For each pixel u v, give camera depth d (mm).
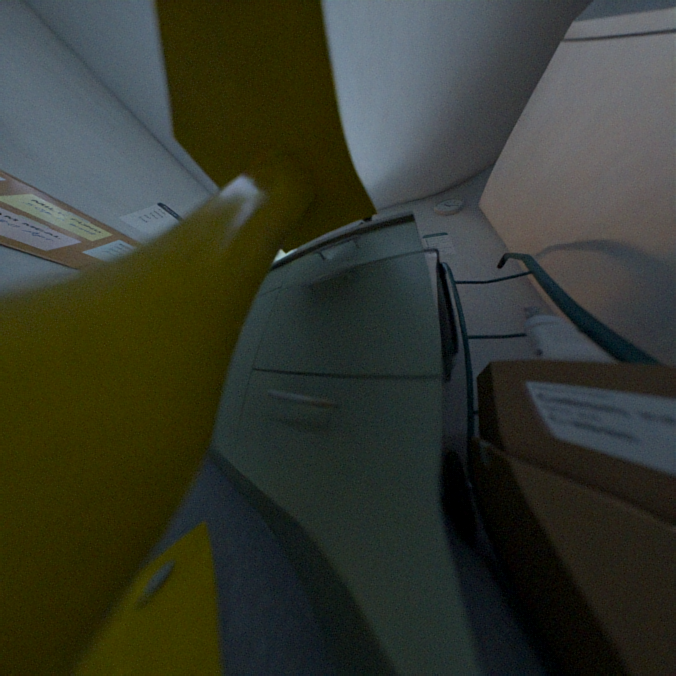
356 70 926
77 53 1183
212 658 196
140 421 88
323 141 238
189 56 219
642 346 430
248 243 170
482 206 960
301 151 251
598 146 511
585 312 412
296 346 415
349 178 286
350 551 181
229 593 234
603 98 528
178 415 102
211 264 134
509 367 293
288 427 324
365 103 982
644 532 190
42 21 1146
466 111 986
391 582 159
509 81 942
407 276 344
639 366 235
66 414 78
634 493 206
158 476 95
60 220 978
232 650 207
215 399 143
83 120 1128
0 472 72
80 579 85
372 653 192
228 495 362
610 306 459
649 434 215
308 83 206
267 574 247
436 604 145
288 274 615
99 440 81
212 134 258
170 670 194
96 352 84
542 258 596
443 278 530
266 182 200
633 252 434
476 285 792
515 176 724
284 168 233
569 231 529
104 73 1198
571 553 195
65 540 79
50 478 76
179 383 104
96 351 84
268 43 199
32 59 1084
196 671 193
